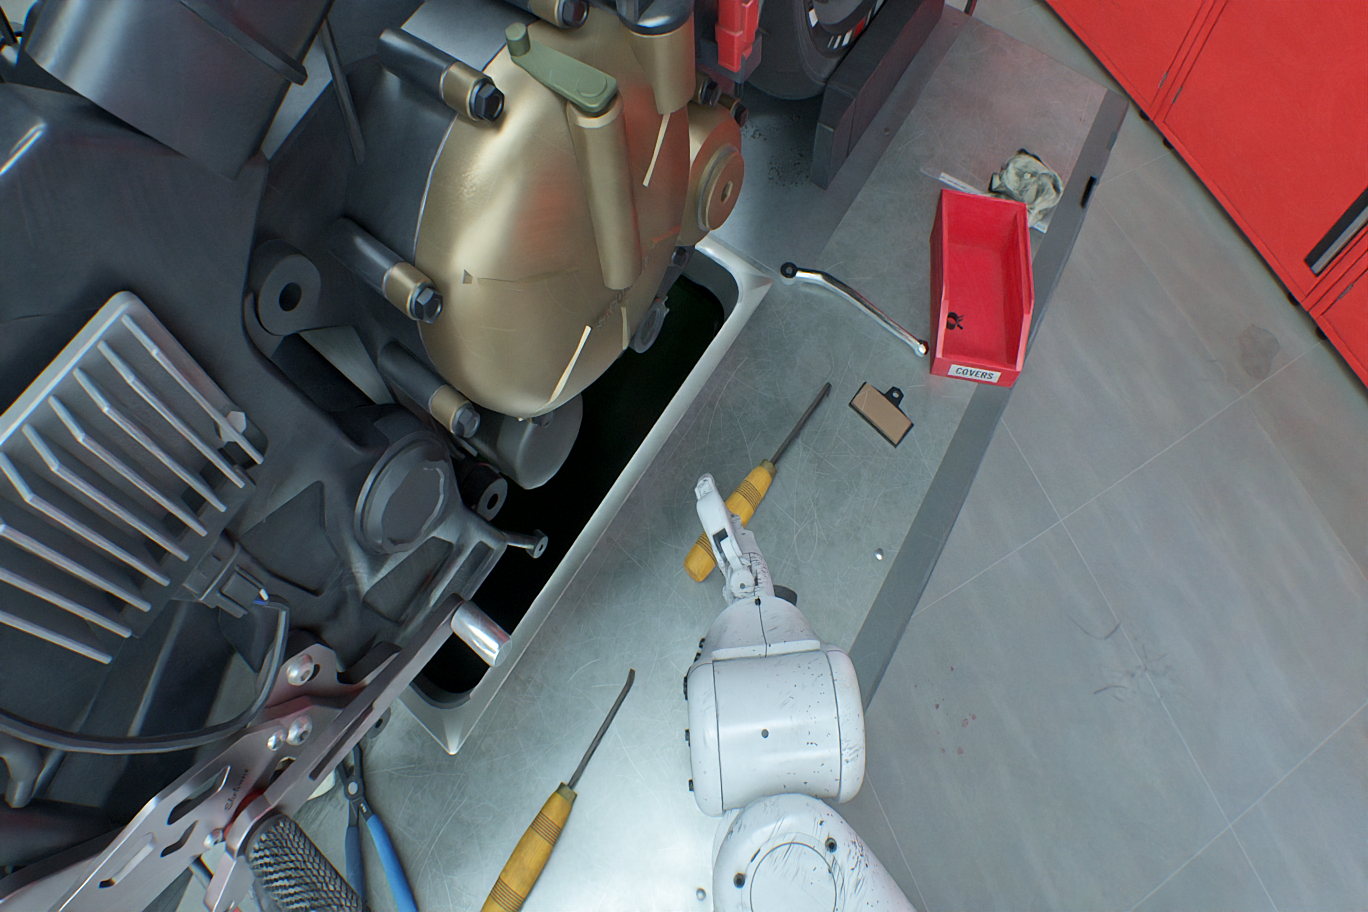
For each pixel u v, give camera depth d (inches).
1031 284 31.53
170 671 12.25
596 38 11.21
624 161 11.21
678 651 28.66
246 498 9.59
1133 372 64.69
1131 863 48.82
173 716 12.31
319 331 15.50
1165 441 61.90
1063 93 40.55
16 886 9.03
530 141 10.52
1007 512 59.69
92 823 10.35
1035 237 36.32
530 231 10.96
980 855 49.60
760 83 33.86
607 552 30.29
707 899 25.14
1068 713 53.22
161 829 10.33
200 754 12.82
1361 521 58.39
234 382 9.56
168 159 7.47
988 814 50.67
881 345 33.90
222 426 8.41
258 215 8.86
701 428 32.41
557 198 11.12
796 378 33.30
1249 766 50.98
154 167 7.37
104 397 7.01
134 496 8.42
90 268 7.19
